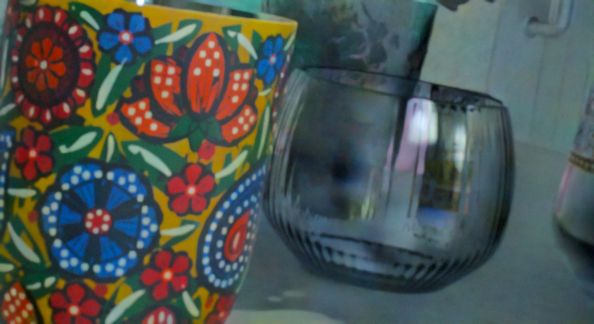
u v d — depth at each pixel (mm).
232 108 234
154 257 228
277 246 391
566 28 1135
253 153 243
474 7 1105
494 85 1136
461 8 1092
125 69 224
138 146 225
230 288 247
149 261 228
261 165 249
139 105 224
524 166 720
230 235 241
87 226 225
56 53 227
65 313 229
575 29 1249
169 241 229
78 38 225
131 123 224
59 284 228
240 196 241
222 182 236
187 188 230
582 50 1266
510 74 1163
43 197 228
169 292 231
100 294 227
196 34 226
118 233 226
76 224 226
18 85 235
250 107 238
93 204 225
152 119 225
